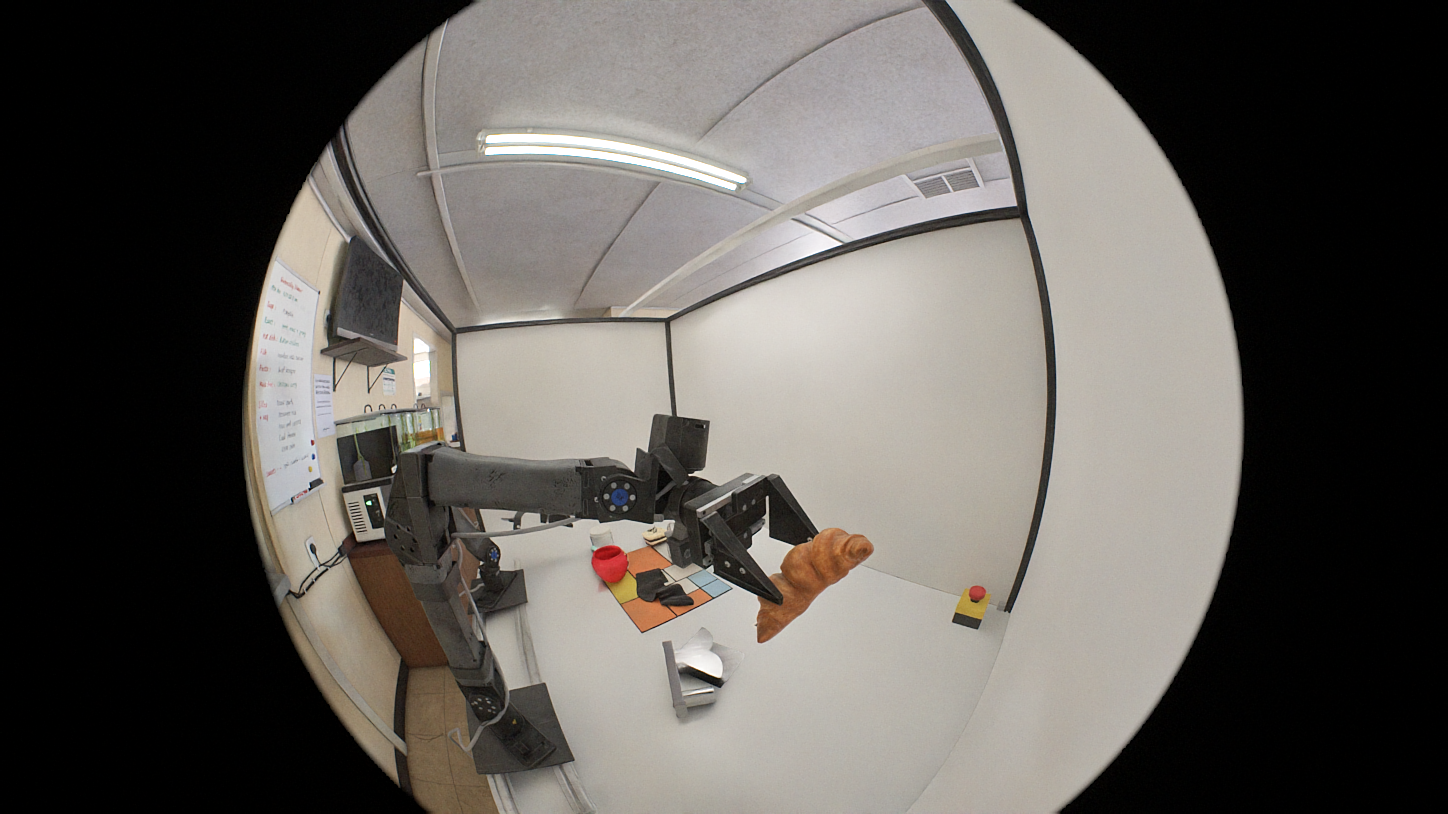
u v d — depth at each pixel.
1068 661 0.063
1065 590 0.127
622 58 0.416
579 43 0.289
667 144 0.946
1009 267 0.402
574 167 0.929
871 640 0.501
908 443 0.652
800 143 0.991
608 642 0.531
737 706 0.382
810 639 0.537
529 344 1.045
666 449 0.333
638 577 0.778
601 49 0.348
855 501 0.786
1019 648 0.200
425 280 1.323
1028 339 0.407
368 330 0.749
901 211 1.536
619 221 1.566
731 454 1.188
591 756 0.242
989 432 0.500
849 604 0.630
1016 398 0.447
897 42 0.318
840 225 1.837
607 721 0.324
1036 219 0.259
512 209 1.083
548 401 1.119
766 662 0.486
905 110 0.661
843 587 0.699
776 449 0.995
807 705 0.371
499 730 0.192
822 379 0.819
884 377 0.678
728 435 1.186
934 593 0.594
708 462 1.326
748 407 1.072
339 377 0.589
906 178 1.148
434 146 0.375
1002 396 0.470
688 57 0.472
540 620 0.563
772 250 2.311
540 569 0.793
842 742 0.281
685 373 1.373
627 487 0.307
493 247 1.376
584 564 0.852
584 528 1.116
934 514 0.613
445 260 1.234
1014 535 0.458
